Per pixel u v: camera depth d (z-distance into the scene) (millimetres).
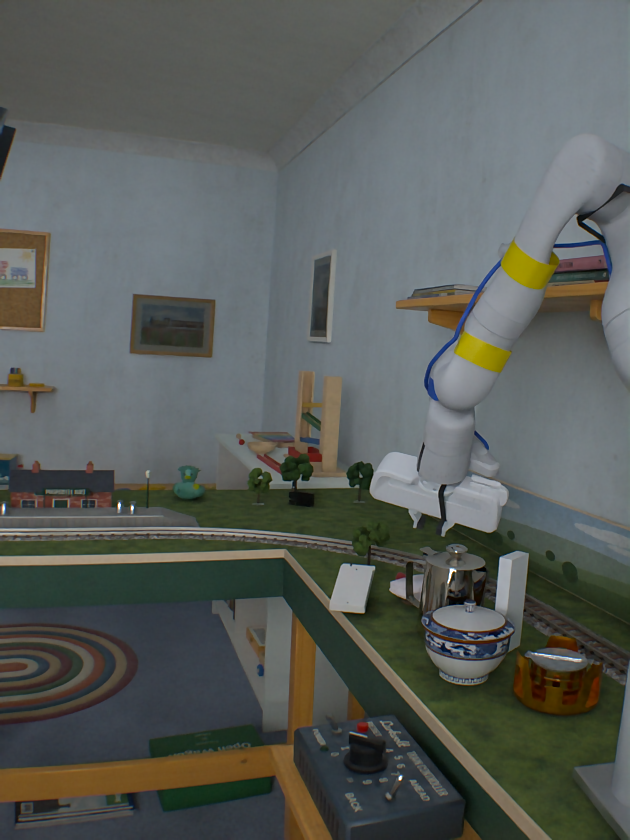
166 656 2725
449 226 1935
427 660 998
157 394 3751
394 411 2234
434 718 834
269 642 2212
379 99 2485
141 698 2369
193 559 1434
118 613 3111
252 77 2684
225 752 1495
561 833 618
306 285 3245
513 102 1649
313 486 2216
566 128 1452
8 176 3376
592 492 1334
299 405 2619
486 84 1772
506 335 897
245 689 2514
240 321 3895
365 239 2547
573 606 1255
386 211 2371
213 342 3847
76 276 3547
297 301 3379
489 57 1762
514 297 869
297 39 2309
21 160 3393
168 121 3295
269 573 1499
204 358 3834
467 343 908
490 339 900
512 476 1594
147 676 2539
